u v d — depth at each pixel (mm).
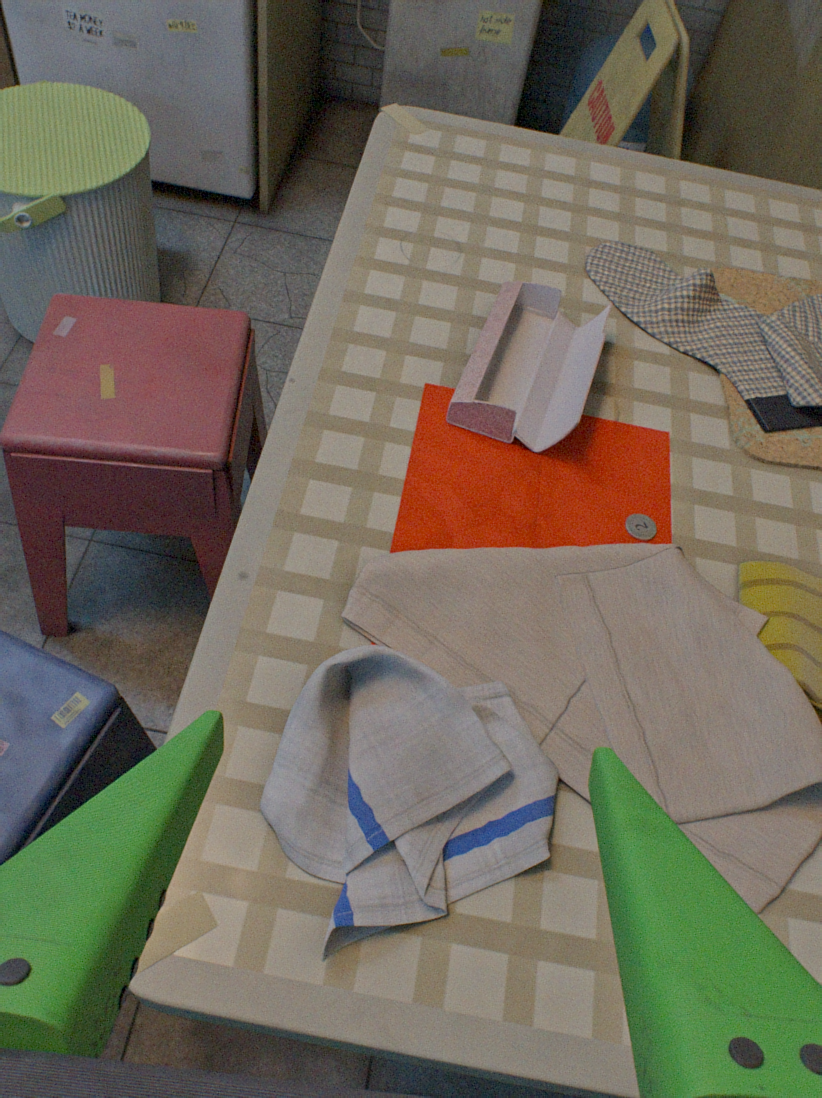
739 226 929
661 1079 118
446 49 1871
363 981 482
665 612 618
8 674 876
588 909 517
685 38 1429
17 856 144
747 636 597
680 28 1445
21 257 1524
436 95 1955
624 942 146
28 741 840
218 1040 1089
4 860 784
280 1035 492
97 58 1762
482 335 749
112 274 1597
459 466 697
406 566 609
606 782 176
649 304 821
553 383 756
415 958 492
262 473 673
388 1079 1085
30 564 1232
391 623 603
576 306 824
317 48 2203
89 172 1451
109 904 136
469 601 609
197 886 501
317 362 746
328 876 510
